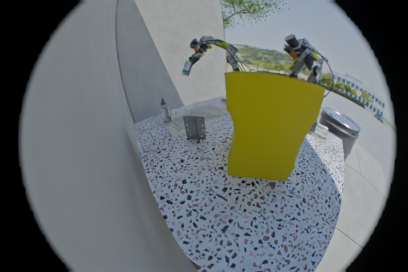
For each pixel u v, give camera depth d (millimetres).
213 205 286
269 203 265
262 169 310
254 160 298
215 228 231
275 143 249
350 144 570
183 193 324
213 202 294
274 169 297
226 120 706
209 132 602
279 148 253
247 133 257
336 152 355
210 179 362
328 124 783
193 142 540
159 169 411
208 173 383
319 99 153
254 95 203
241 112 232
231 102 226
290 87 168
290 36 284
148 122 805
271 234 192
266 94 193
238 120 245
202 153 471
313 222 173
